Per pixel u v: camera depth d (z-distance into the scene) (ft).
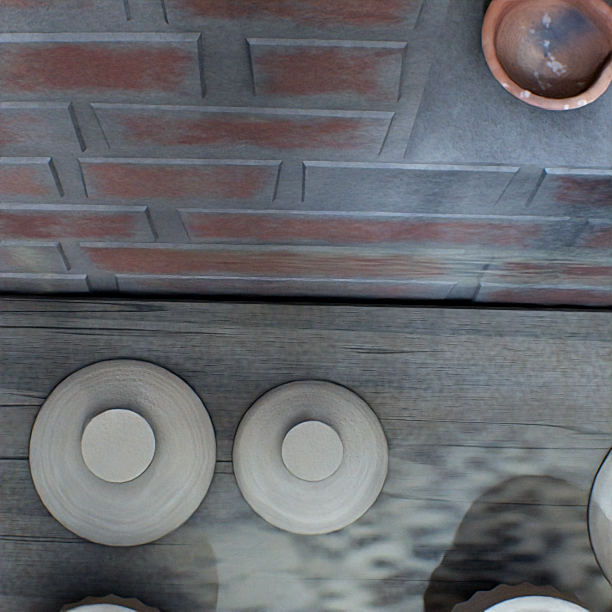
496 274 3.507
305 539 3.619
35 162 2.758
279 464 3.602
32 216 3.102
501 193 2.904
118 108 2.487
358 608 3.588
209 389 3.684
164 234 3.258
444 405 3.692
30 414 3.659
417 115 2.758
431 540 3.627
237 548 3.611
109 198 2.975
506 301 3.767
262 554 3.610
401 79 2.346
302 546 3.616
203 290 3.733
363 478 3.615
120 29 2.179
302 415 3.630
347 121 2.524
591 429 3.690
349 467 3.609
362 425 3.643
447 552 3.622
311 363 3.703
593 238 3.197
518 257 3.357
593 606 3.409
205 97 2.448
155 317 3.715
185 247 3.332
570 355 3.725
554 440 3.683
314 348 3.711
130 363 3.672
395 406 3.688
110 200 3.018
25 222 3.145
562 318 3.743
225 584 3.593
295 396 3.654
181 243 3.328
